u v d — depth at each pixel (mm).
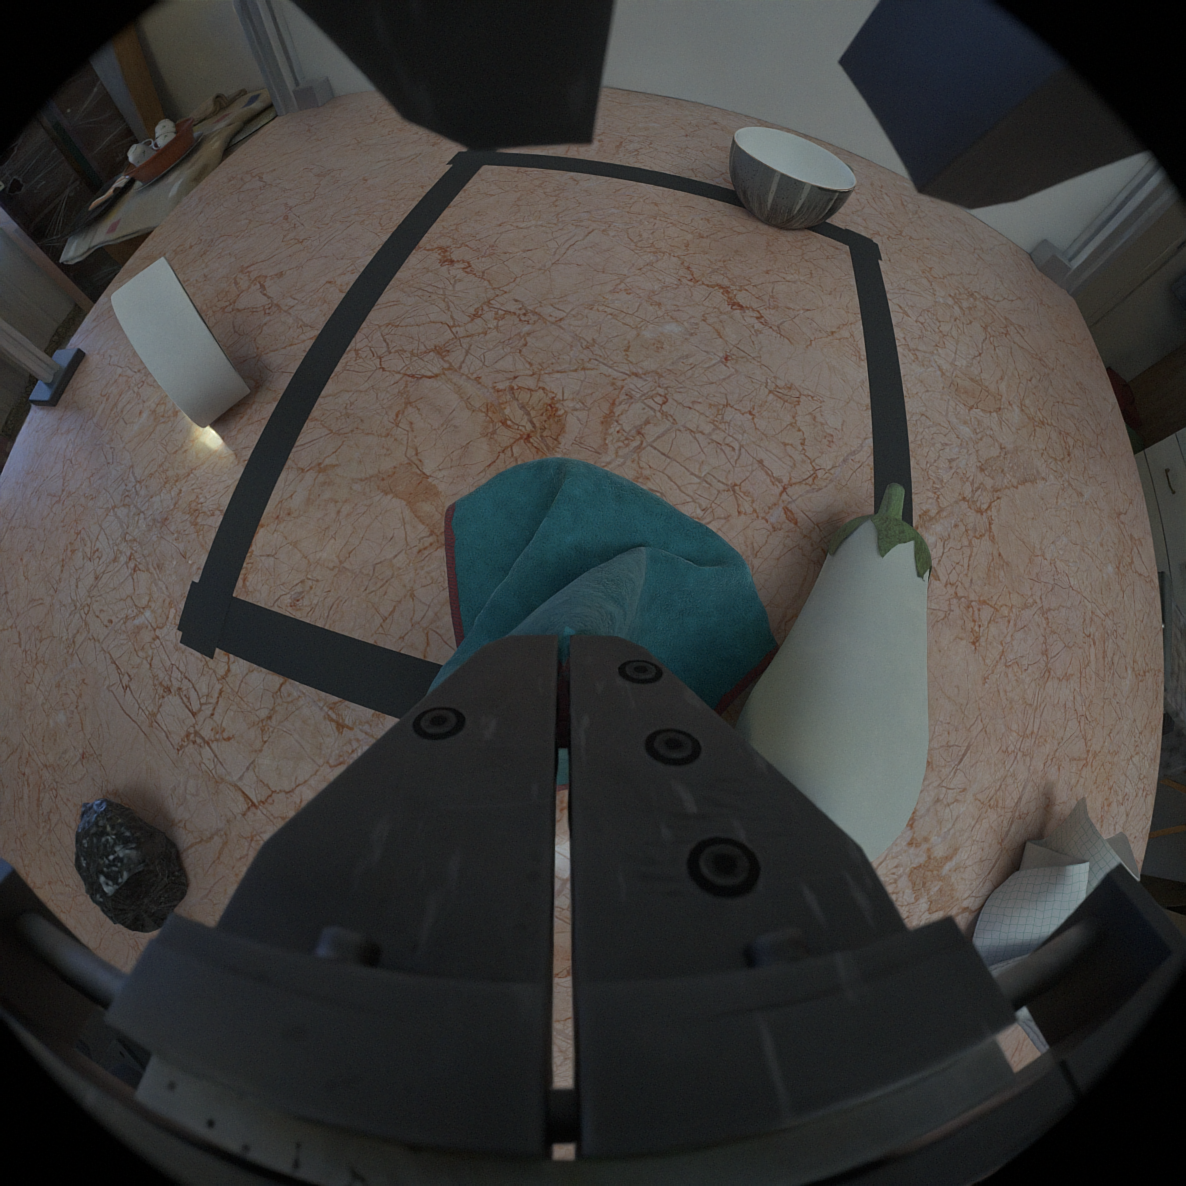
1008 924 141
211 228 275
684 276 251
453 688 74
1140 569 220
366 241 257
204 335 157
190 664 188
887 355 244
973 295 275
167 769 175
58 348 1358
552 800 52
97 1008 107
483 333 235
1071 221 242
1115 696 194
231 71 827
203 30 579
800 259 263
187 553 202
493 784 54
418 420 221
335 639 194
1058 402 253
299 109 340
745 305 247
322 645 194
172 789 172
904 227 292
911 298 263
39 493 209
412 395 224
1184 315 659
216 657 190
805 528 213
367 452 216
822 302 253
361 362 230
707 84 308
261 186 289
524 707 70
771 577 206
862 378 238
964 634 203
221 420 221
